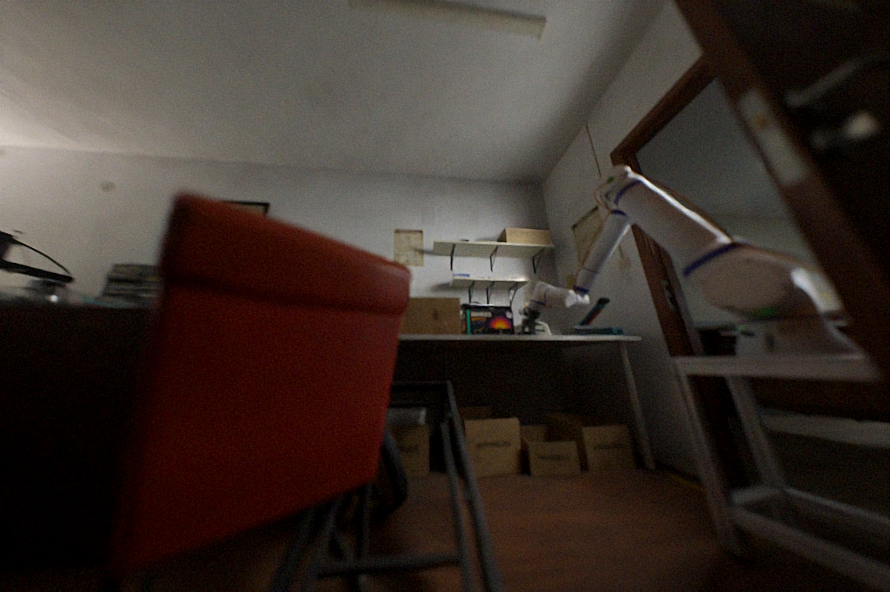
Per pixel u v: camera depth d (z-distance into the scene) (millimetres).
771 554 639
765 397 2042
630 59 1452
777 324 634
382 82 1582
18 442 683
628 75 1465
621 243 1494
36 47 1395
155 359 344
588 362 1764
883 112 385
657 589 543
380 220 2152
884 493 927
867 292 285
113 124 1844
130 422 716
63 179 1959
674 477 1065
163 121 1825
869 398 1574
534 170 2316
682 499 896
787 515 713
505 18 1259
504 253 2092
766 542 681
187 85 1591
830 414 1717
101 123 1836
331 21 1298
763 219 3064
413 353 1711
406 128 1893
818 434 1671
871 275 282
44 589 554
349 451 504
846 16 485
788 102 363
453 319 1213
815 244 322
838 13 486
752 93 386
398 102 1704
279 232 427
